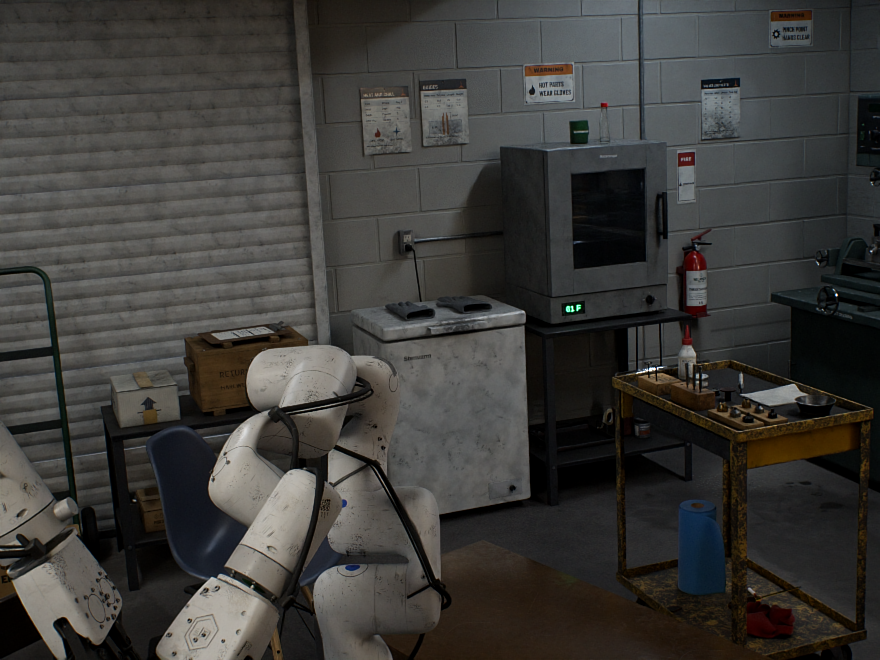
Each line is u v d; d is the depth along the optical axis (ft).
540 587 10.381
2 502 3.652
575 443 17.214
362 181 16.740
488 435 15.992
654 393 11.980
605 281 16.363
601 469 17.863
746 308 19.414
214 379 14.420
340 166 16.588
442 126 16.986
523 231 16.721
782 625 11.419
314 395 4.836
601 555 14.665
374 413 5.456
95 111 15.201
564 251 16.057
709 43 18.296
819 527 15.200
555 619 9.754
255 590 4.211
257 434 4.454
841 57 19.190
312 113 16.030
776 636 11.455
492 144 17.332
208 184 15.839
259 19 15.749
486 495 16.145
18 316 15.254
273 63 15.909
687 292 18.620
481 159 17.314
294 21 15.736
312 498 4.151
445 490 15.912
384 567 5.304
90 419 15.798
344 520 5.343
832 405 10.936
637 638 9.354
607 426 17.378
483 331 15.693
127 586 14.458
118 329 15.748
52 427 14.517
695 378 11.479
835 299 16.323
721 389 11.626
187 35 15.469
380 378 5.415
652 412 11.982
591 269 16.253
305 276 16.518
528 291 16.807
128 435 13.943
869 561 14.089
